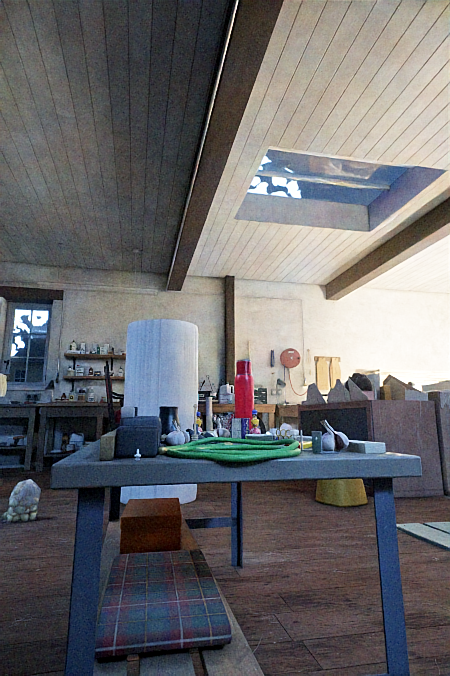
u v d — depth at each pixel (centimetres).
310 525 258.8
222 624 78.7
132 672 109.8
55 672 110.4
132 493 322.3
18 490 274.0
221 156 342.0
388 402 368.1
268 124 346.7
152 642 74.7
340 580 170.9
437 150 382.2
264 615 140.8
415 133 359.4
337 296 727.5
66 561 195.2
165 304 684.4
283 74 297.8
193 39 271.0
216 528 251.7
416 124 348.7
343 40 272.5
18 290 639.6
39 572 181.8
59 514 293.0
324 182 490.3
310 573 178.3
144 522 132.9
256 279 723.9
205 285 705.6
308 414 493.3
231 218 505.7
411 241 521.0
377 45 276.4
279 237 558.3
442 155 389.5
